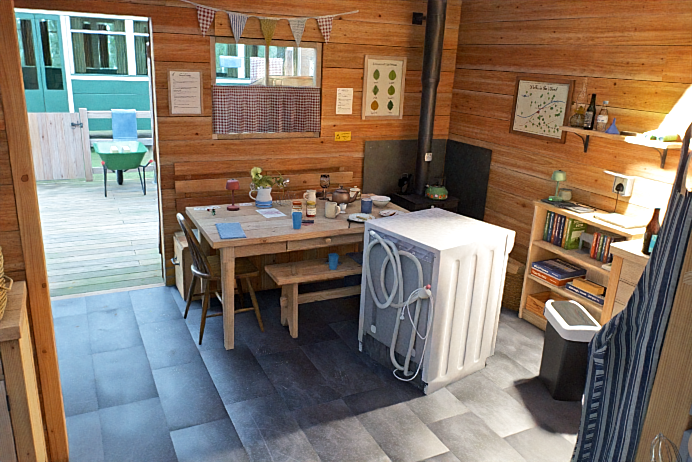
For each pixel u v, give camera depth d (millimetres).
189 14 3909
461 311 3138
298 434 2771
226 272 3356
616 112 3592
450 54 4953
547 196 4179
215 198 4340
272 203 4089
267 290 4427
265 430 2789
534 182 4283
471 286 3140
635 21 3416
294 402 3024
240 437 2730
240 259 3814
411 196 4793
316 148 4640
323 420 2887
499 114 4556
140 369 3263
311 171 4682
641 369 1242
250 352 3504
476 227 3300
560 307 3204
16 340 1898
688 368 1154
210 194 4353
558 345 3114
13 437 1998
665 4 3239
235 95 4219
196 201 4280
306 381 3223
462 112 4974
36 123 7161
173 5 3847
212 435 2734
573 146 3924
